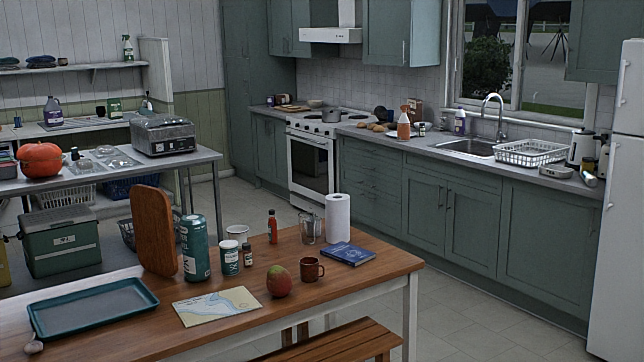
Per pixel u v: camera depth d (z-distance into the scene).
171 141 4.016
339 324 3.547
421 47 4.406
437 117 4.688
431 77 4.665
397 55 4.487
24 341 2.045
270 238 2.845
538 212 3.369
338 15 5.534
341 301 2.442
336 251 2.698
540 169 3.321
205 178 6.690
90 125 5.210
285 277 2.279
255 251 2.777
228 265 2.508
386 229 4.570
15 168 3.795
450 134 4.466
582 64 3.249
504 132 4.165
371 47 4.726
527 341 3.317
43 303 2.275
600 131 3.550
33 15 5.352
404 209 4.345
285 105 5.858
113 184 5.809
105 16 5.703
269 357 2.427
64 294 2.322
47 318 2.190
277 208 5.700
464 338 3.362
